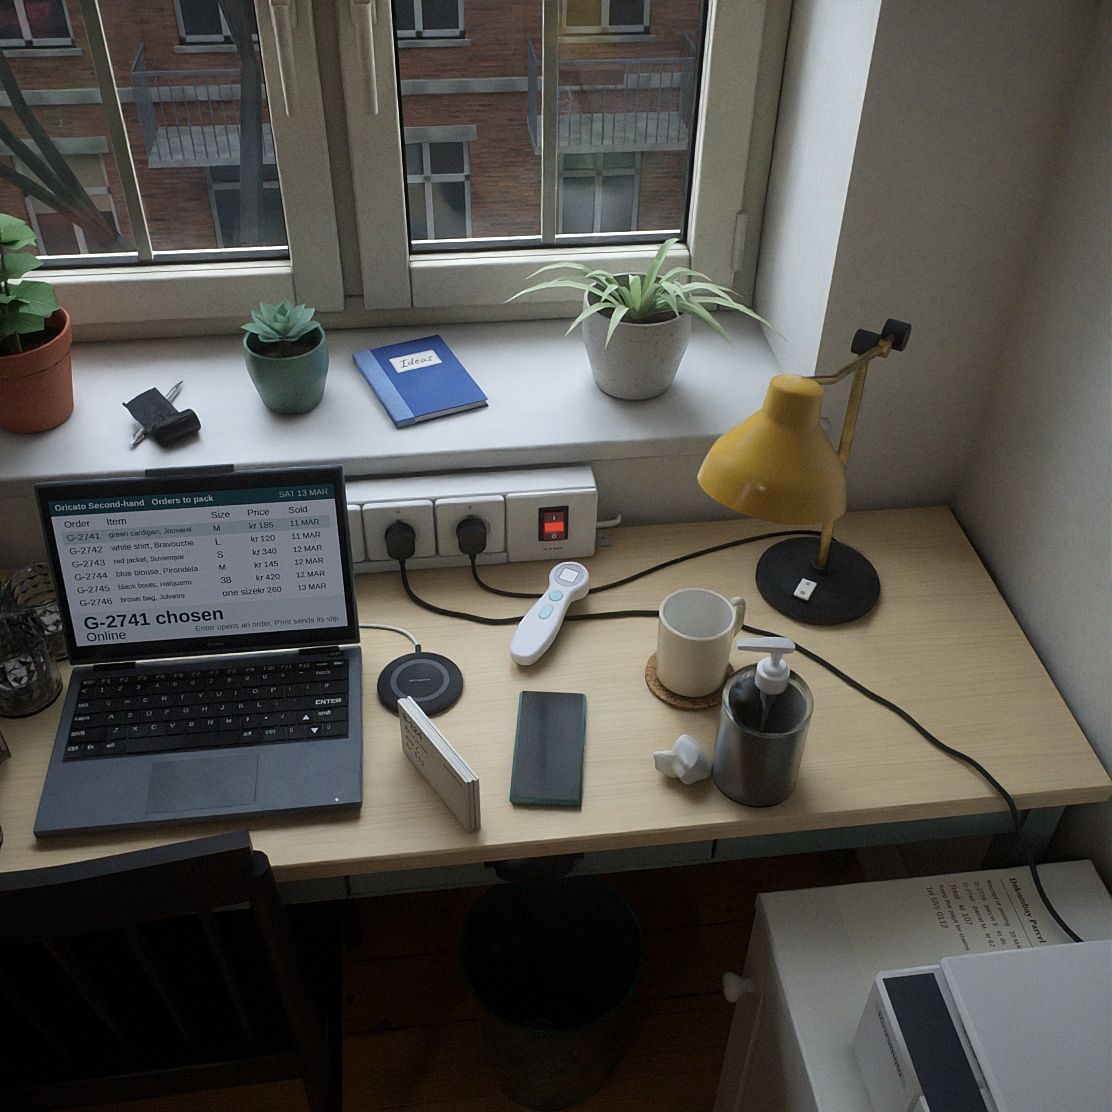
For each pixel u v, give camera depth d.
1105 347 1.239
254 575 1.291
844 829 1.278
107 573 1.269
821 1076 1.106
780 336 1.575
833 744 1.271
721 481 1.069
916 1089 0.969
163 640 1.306
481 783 1.223
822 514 1.060
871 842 1.301
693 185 1.567
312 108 1.415
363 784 1.220
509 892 1.701
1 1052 1.238
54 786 1.190
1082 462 1.298
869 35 1.210
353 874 1.165
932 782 1.235
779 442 1.052
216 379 1.536
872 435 1.524
